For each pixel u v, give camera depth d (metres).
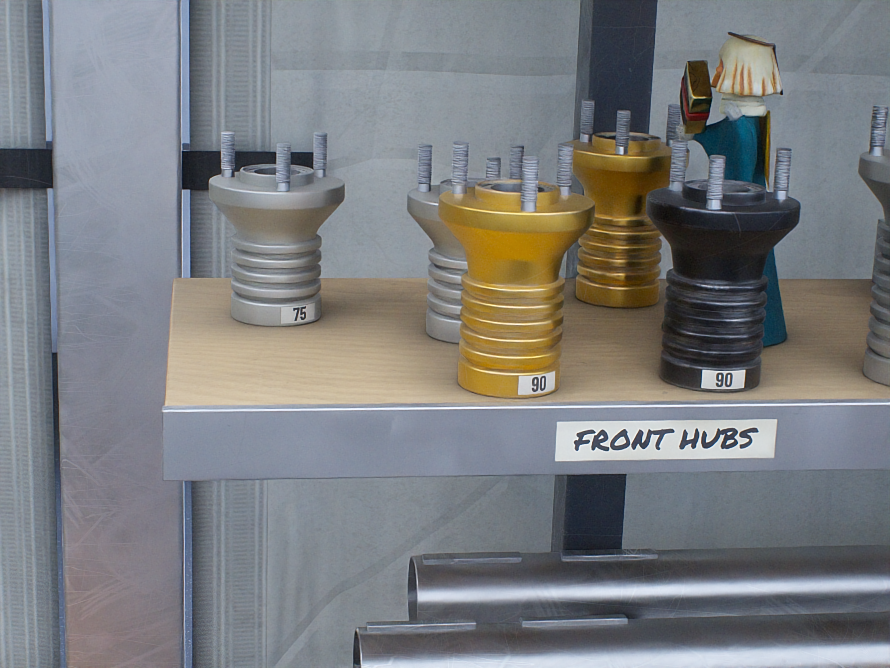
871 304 0.815
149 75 1.017
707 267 0.771
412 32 1.059
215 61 1.039
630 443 0.721
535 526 1.163
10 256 1.058
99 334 1.054
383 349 0.839
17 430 1.088
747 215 0.750
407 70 1.065
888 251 0.794
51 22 1.001
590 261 0.945
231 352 0.824
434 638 0.884
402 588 1.158
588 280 0.953
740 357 0.781
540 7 1.069
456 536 1.152
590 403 0.718
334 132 1.074
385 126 1.074
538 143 1.092
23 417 1.085
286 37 1.048
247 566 1.131
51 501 1.096
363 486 1.139
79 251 1.039
